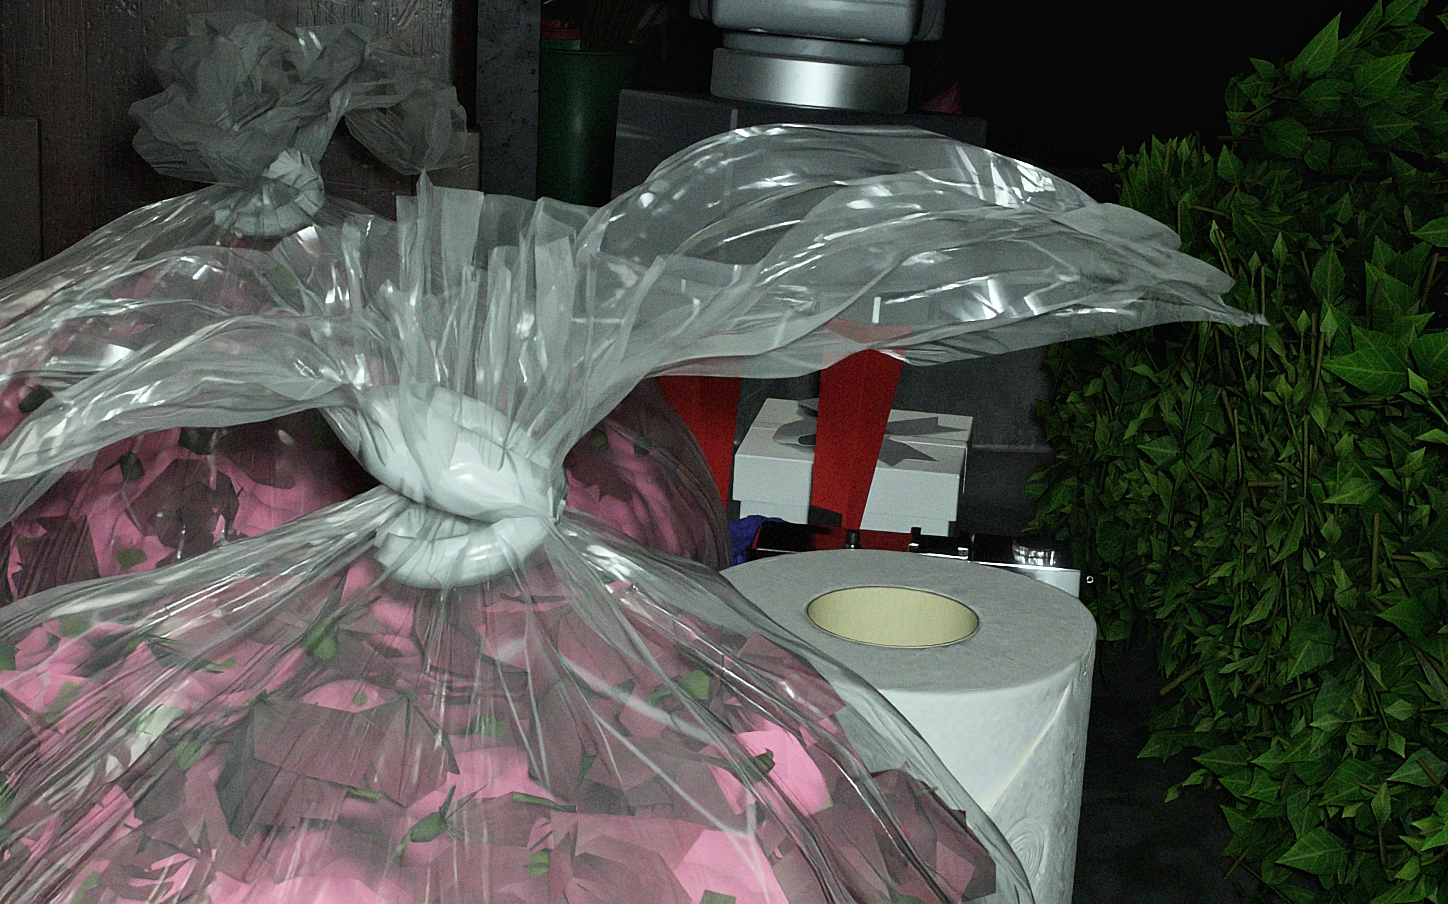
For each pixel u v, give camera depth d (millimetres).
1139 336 861
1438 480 719
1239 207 900
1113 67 3691
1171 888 749
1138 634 955
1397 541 712
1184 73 3711
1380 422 756
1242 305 803
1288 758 713
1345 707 700
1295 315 926
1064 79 3691
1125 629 901
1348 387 775
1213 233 844
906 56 3534
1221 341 857
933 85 3523
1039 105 3696
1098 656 931
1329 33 977
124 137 1194
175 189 1203
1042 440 1183
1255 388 786
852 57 860
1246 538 759
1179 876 757
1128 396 880
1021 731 635
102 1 1178
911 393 1169
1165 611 835
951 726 626
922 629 699
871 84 862
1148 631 927
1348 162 967
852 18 800
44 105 1186
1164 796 813
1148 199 937
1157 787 819
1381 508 709
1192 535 816
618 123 872
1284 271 890
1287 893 739
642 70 3612
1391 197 1065
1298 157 984
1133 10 3674
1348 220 921
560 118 2094
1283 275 895
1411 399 677
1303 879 760
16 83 1182
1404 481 655
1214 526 790
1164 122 3725
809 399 1079
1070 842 671
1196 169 1038
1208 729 812
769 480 1017
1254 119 990
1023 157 3653
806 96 857
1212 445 794
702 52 3617
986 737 630
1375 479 701
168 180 1201
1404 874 663
